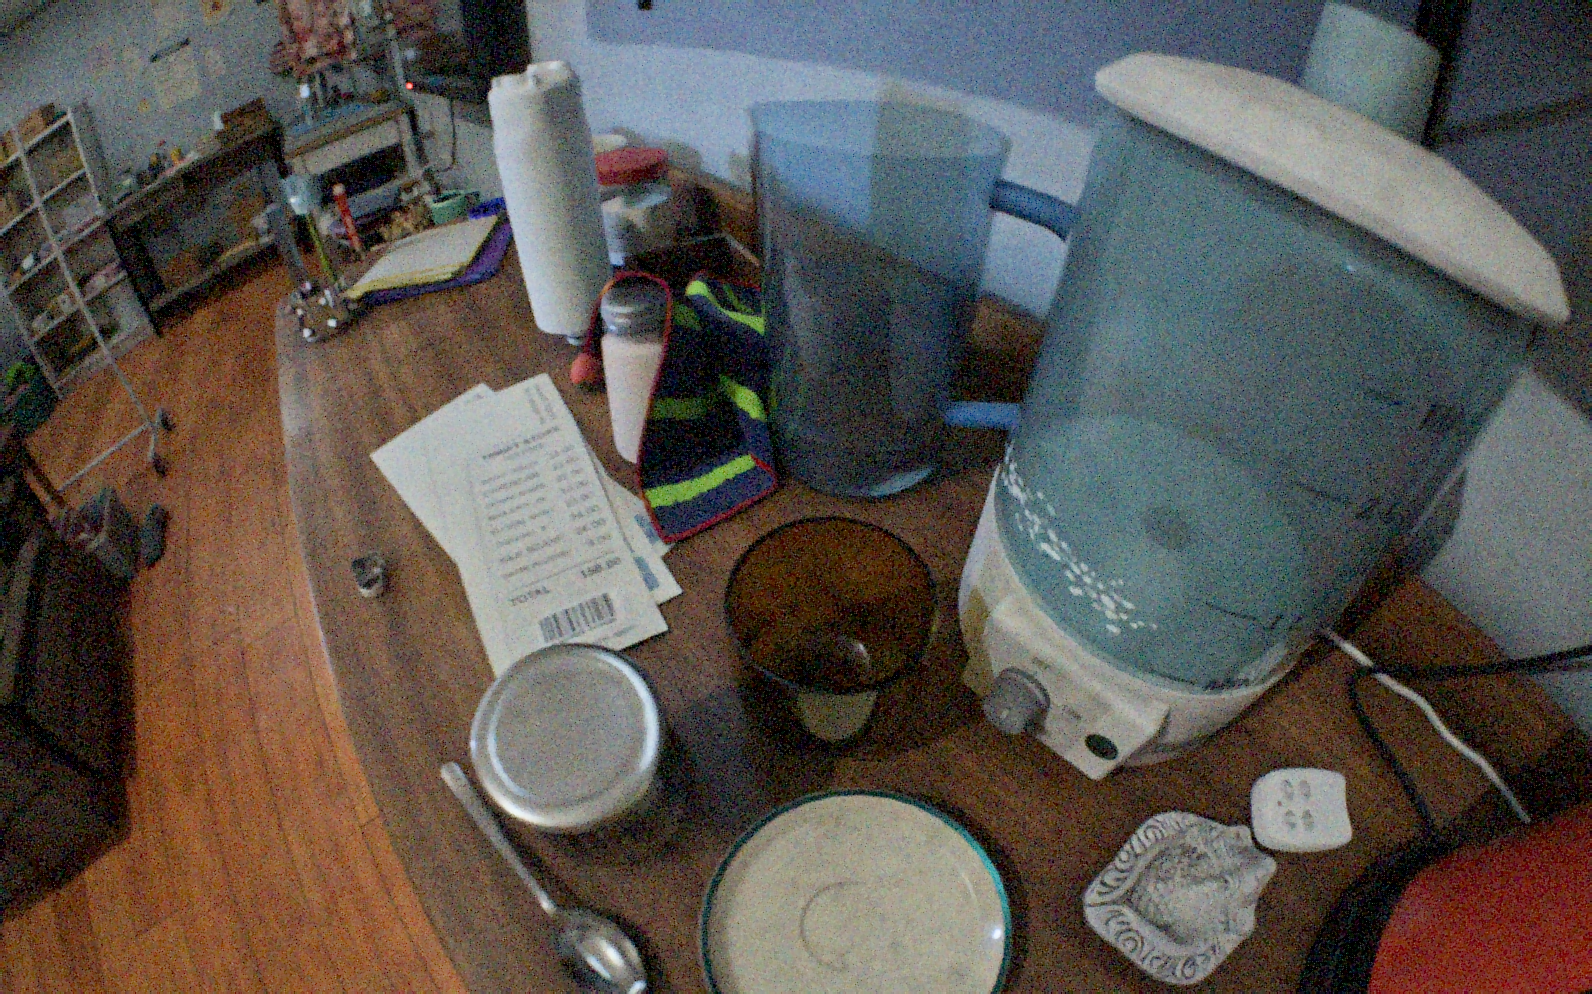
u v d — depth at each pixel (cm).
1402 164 8.1
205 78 202.7
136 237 217.3
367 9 169.4
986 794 24.8
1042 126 34.0
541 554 33.0
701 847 23.1
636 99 65.8
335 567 32.0
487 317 51.8
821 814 23.4
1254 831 22.3
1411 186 7.8
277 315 55.9
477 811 22.9
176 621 117.0
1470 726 23.1
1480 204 7.8
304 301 47.2
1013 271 42.0
